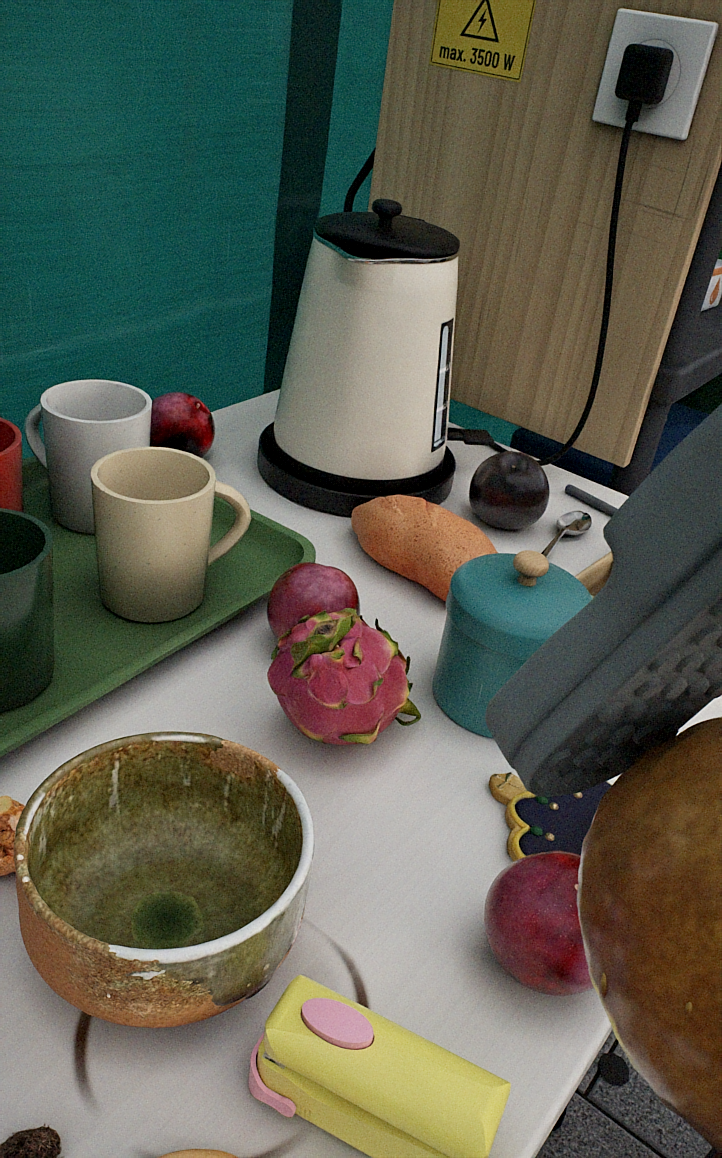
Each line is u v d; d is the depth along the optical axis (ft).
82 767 1.431
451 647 1.921
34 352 3.140
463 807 1.772
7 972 1.383
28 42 2.692
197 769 1.530
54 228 3.000
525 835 1.697
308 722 1.712
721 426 0.291
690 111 2.488
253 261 3.804
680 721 0.359
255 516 2.442
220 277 3.705
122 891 1.471
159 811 1.560
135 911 1.444
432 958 1.492
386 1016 1.399
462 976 1.471
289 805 1.433
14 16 2.637
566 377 3.006
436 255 2.404
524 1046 1.387
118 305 3.327
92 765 1.446
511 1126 1.287
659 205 2.648
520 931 1.376
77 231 3.065
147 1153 1.202
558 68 2.685
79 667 1.956
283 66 3.498
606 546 2.691
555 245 2.875
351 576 2.393
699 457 0.295
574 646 0.327
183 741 1.500
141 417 2.281
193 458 2.122
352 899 1.567
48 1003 1.351
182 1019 1.238
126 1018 1.225
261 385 4.166
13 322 3.044
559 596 1.875
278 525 2.419
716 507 0.287
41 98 2.788
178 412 2.653
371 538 2.405
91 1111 1.236
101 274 3.211
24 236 2.943
